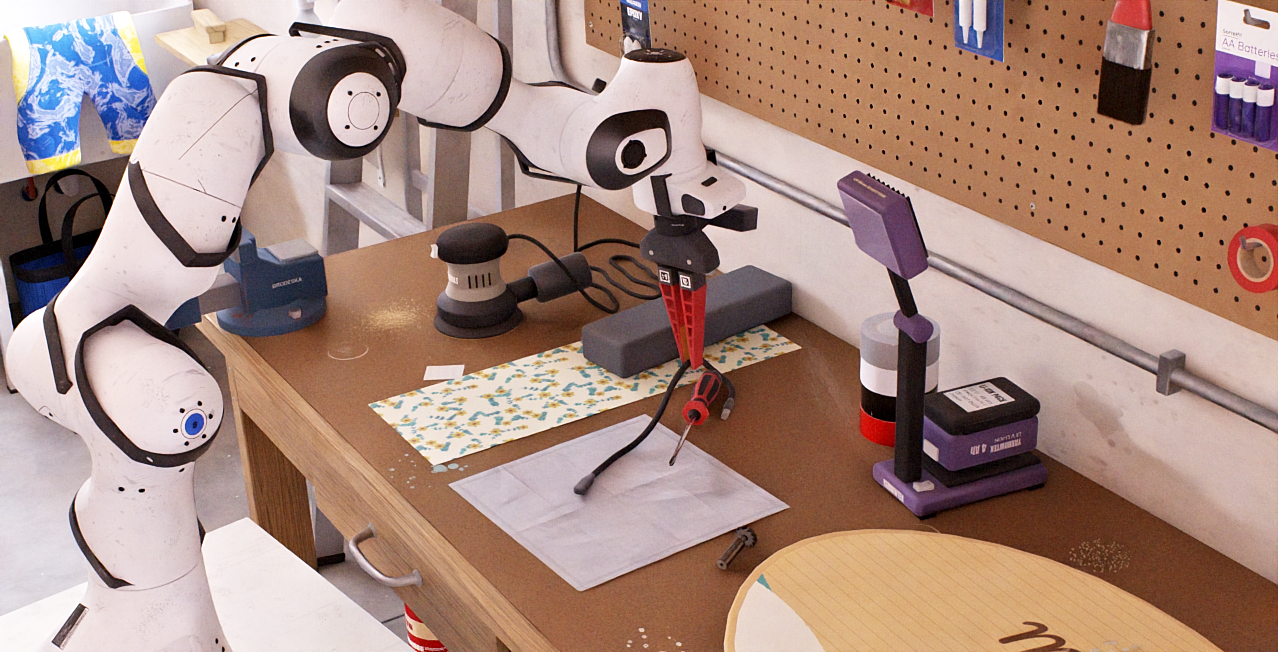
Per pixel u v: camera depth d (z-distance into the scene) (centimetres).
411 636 300.3
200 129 159.6
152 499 163.8
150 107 421.7
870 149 216.2
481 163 322.6
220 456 405.6
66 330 162.5
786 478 204.6
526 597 185.9
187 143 159.4
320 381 234.1
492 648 194.7
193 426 156.5
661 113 193.7
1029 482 198.1
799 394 222.9
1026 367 205.5
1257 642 171.6
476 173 325.7
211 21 398.6
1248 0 161.2
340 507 230.0
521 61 297.6
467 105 177.3
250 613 189.2
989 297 208.0
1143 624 164.9
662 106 194.4
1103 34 177.8
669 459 209.9
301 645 183.3
